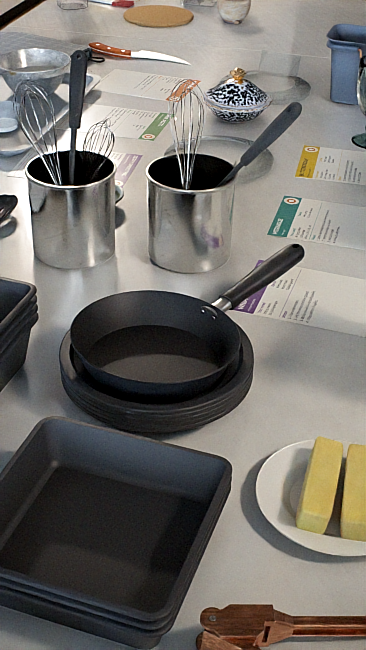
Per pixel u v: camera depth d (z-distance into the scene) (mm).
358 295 1292
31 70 1934
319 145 1742
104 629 786
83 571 840
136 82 2014
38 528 883
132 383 986
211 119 1841
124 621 751
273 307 1261
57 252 1321
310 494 902
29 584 768
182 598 783
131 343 1112
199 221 1284
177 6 2553
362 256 1388
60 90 1948
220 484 870
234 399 1027
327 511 888
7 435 1030
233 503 949
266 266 1177
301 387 1115
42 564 846
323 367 1150
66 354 1066
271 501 931
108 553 859
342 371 1144
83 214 1287
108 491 927
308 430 1048
